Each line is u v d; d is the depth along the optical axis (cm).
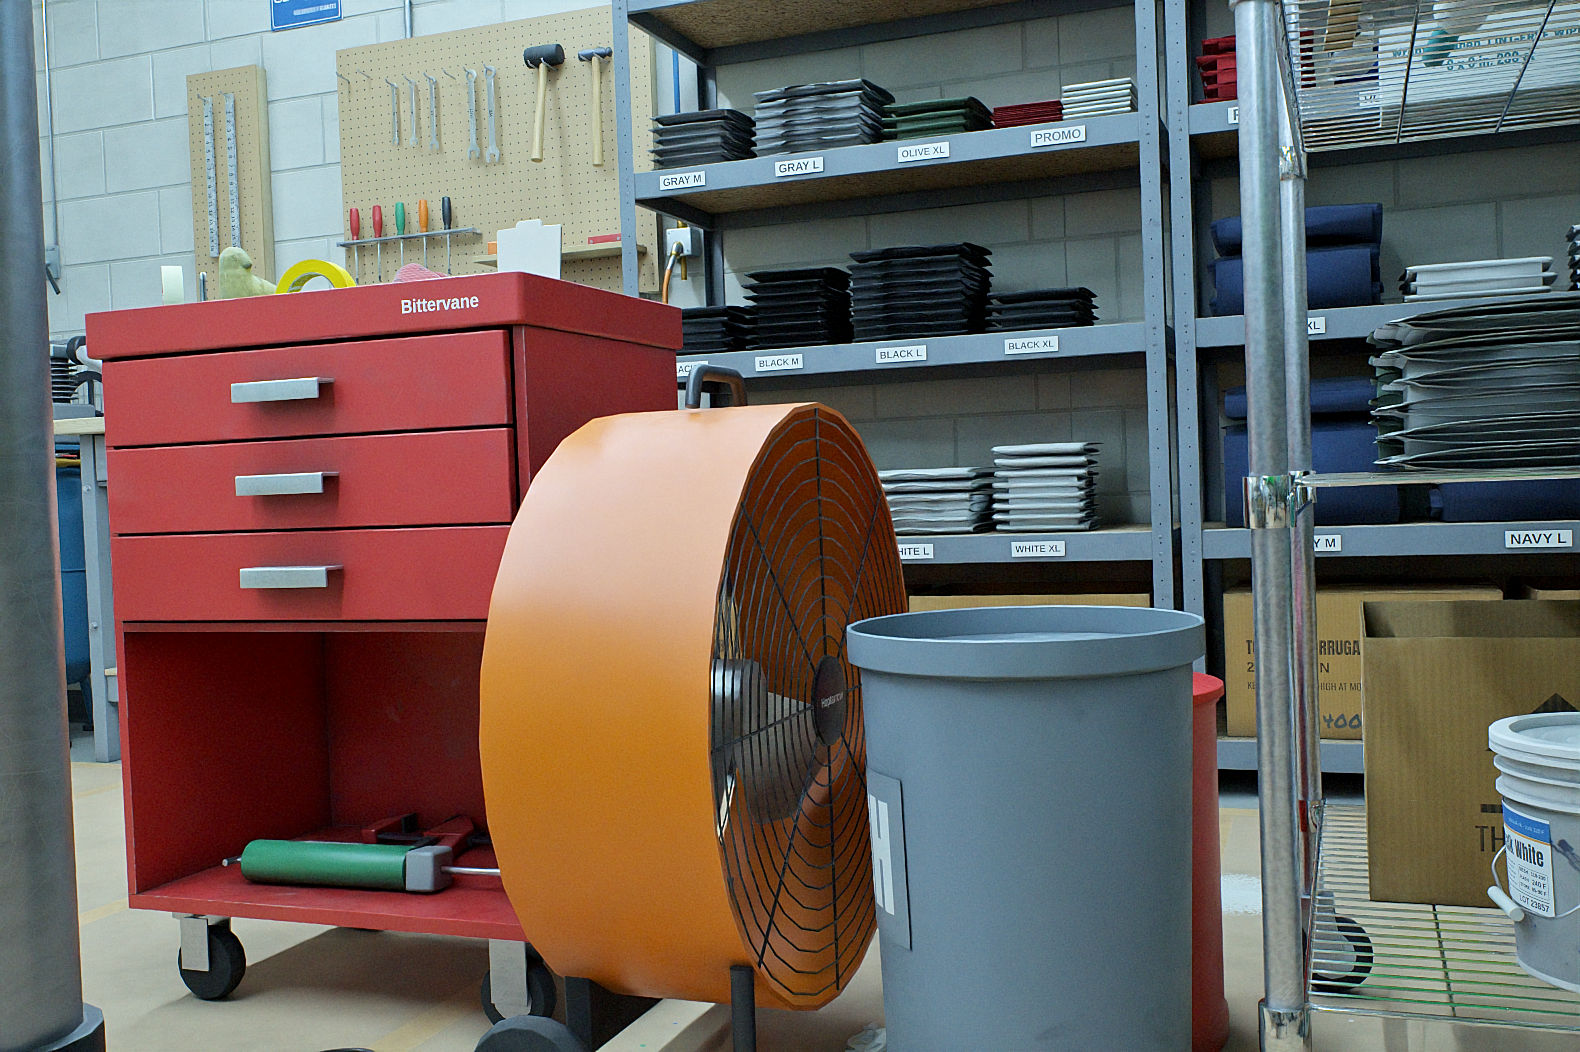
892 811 135.8
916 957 134.6
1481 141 317.8
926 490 322.5
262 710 220.8
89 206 456.8
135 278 451.5
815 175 321.0
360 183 414.4
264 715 221.2
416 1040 181.0
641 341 200.2
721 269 383.0
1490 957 196.5
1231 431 301.1
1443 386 122.4
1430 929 133.6
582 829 139.7
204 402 187.9
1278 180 112.9
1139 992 130.5
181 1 441.4
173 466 190.0
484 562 174.2
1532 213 317.0
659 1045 176.5
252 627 188.8
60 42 458.4
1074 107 306.9
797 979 169.2
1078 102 306.9
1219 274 296.4
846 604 196.9
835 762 196.4
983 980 130.1
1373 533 284.0
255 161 426.8
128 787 196.9
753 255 380.2
